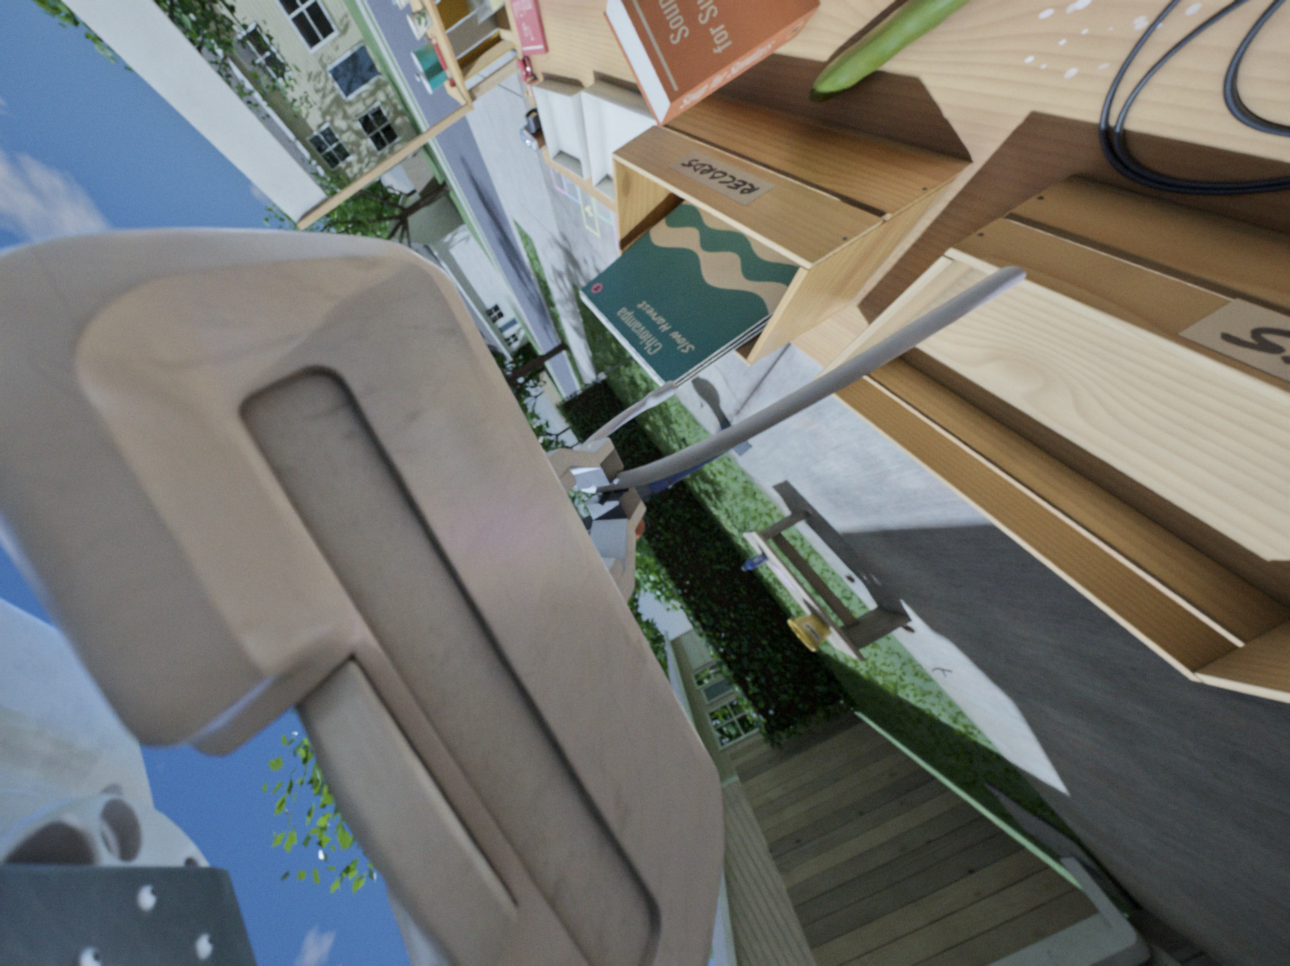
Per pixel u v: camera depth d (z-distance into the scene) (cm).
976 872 197.7
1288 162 18.0
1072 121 23.5
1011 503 33.6
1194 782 96.8
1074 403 30.6
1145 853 125.7
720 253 51.5
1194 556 28.1
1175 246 20.5
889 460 136.3
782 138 37.9
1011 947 164.9
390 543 5.3
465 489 6.3
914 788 260.6
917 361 41.4
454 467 6.3
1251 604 26.0
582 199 268.9
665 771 7.6
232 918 5.0
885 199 30.0
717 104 45.0
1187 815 103.6
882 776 282.9
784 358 159.5
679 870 6.9
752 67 40.8
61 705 5.6
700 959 6.5
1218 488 25.6
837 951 198.0
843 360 39.7
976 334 34.5
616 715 7.1
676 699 8.8
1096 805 135.2
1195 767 94.5
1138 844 126.5
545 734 6.0
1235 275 18.9
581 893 5.5
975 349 35.3
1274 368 16.8
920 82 29.1
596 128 75.2
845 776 300.9
